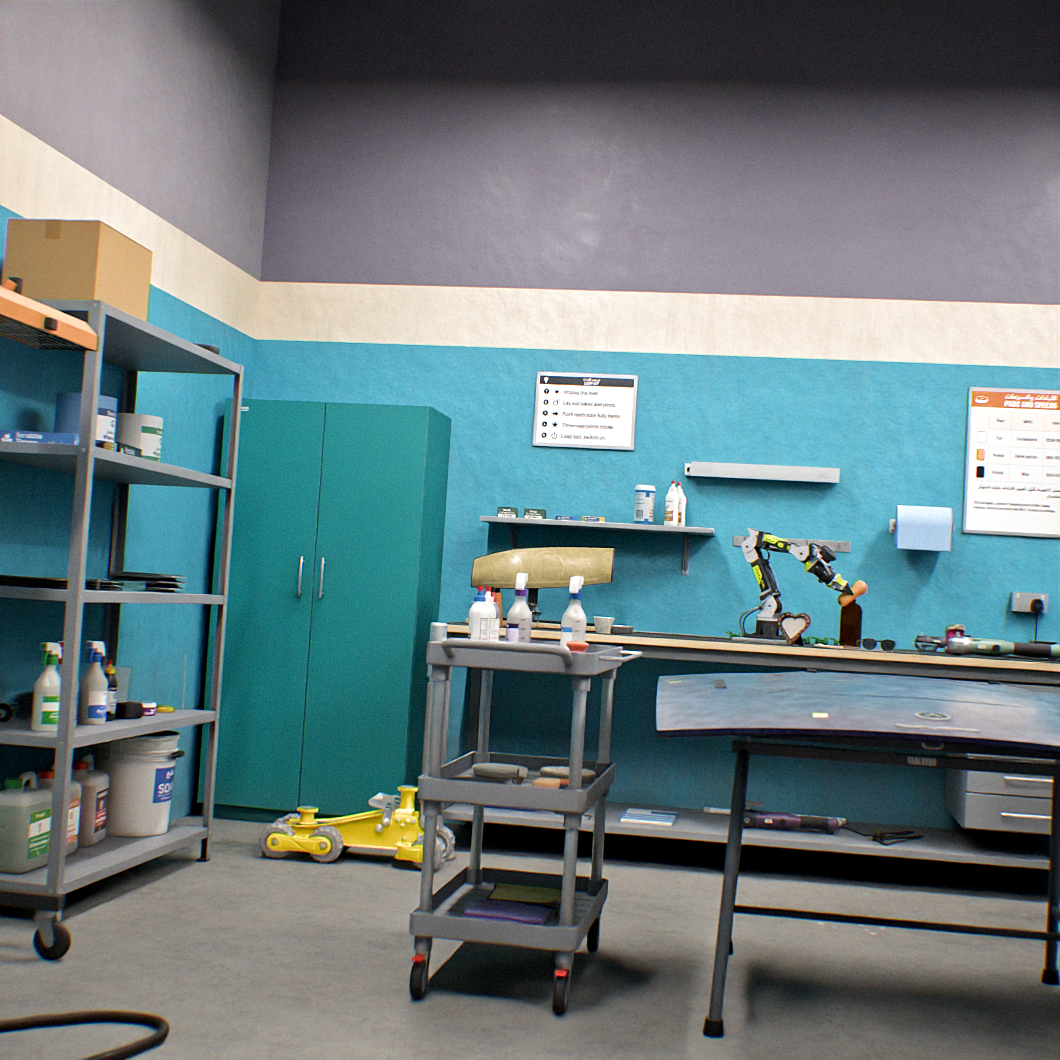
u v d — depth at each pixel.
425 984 3.759
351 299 6.844
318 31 6.943
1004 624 6.306
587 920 3.872
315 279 6.877
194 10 5.986
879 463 6.426
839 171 6.522
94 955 3.955
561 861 5.849
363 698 6.260
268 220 6.930
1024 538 6.313
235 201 6.556
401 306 6.805
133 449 5.085
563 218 6.707
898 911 5.240
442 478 6.612
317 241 6.886
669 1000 3.876
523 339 6.706
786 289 6.531
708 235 6.599
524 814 5.952
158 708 5.198
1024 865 5.548
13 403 4.747
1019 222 6.387
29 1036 3.229
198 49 6.050
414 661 6.274
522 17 6.790
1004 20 6.444
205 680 6.516
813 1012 3.839
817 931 4.832
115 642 5.505
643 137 6.669
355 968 4.005
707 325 6.578
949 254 6.427
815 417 6.481
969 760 3.692
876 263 6.475
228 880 5.066
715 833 5.756
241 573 6.375
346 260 6.859
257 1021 3.460
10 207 4.657
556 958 3.703
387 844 5.545
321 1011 3.577
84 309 4.314
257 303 6.903
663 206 6.638
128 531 5.655
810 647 5.687
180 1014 3.474
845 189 6.514
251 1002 3.614
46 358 4.946
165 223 5.832
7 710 4.552
